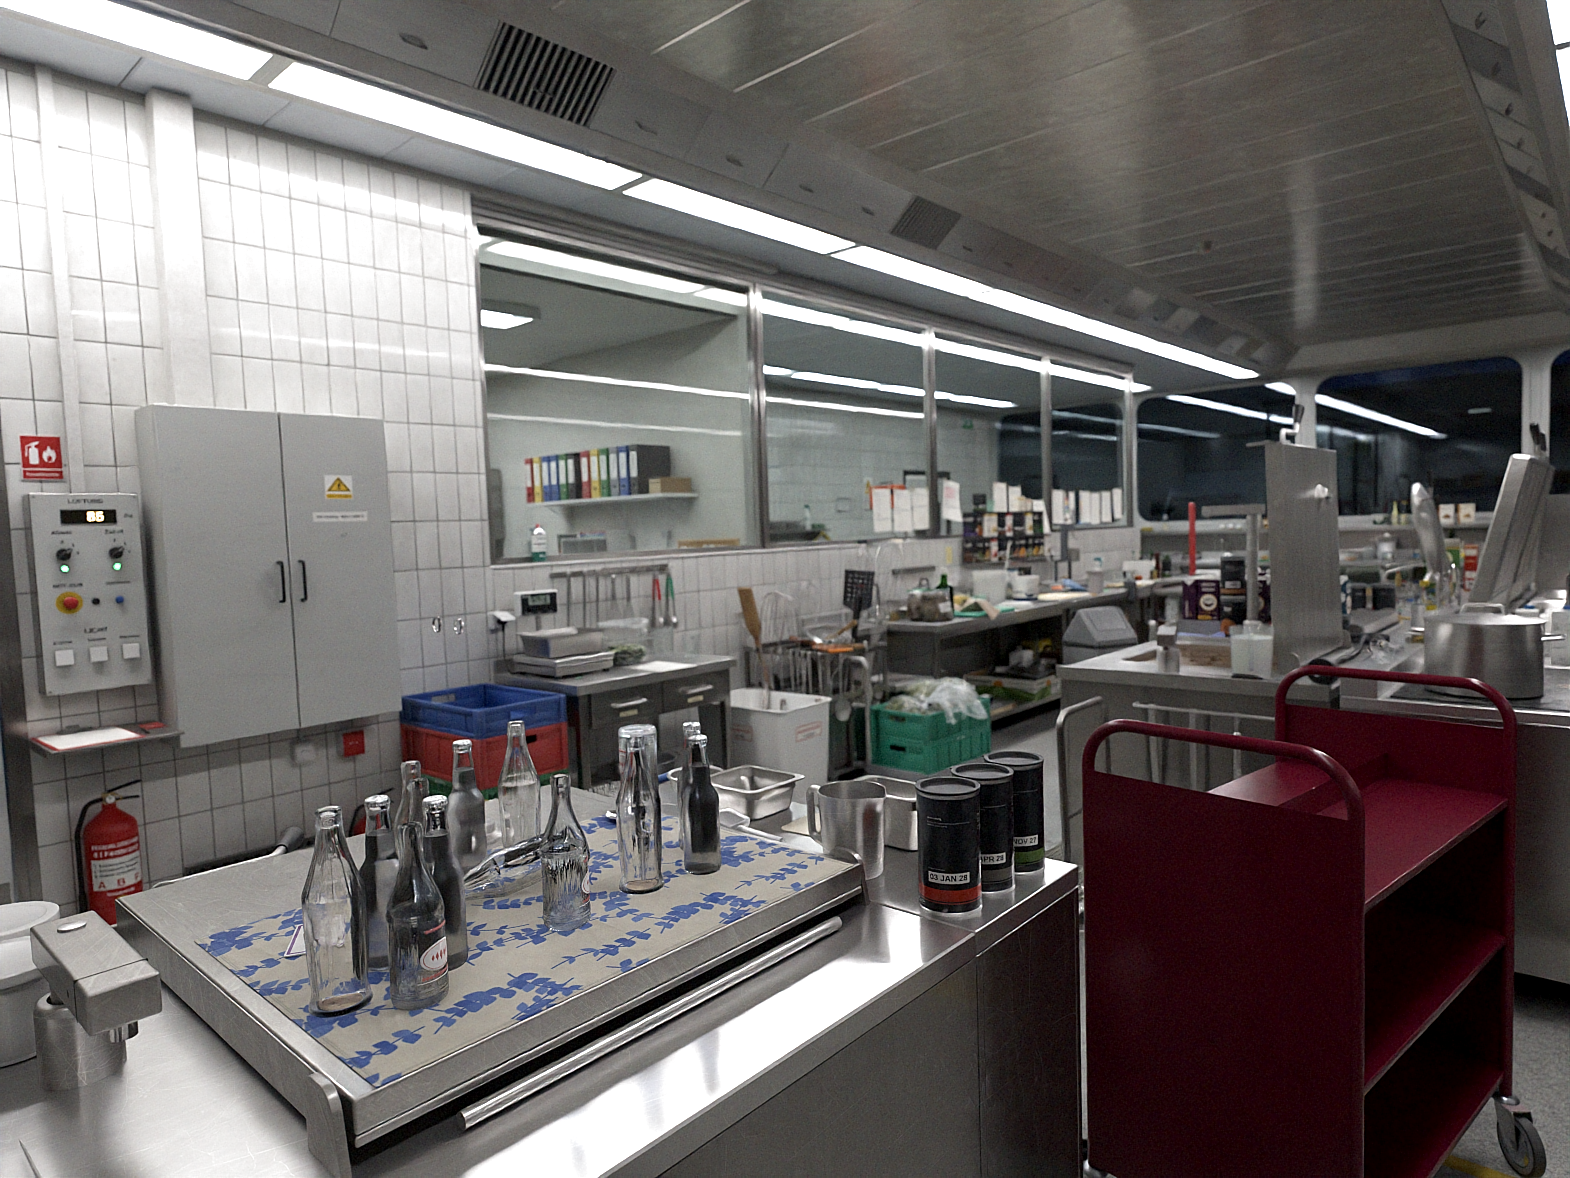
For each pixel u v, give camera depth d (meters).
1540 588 6.171
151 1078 1.023
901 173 4.915
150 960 1.271
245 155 3.492
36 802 3.066
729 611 5.394
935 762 4.953
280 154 3.581
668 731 5.068
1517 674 2.730
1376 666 3.041
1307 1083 1.589
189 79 3.164
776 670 5.698
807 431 10.730
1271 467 3.281
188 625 3.186
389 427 3.911
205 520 3.219
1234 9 3.460
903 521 6.834
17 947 1.128
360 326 3.815
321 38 3.006
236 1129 0.928
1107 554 9.226
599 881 1.373
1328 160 4.995
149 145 3.249
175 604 3.157
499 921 1.242
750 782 2.011
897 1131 1.182
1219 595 4.419
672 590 4.993
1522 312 9.158
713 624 5.305
